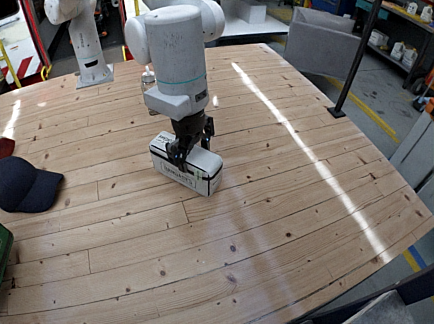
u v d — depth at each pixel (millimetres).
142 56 436
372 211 636
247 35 2876
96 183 673
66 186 660
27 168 585
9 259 491
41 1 2405
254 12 3000
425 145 1365
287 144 807
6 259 450
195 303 476
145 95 451
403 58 2696
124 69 1129
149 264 529
